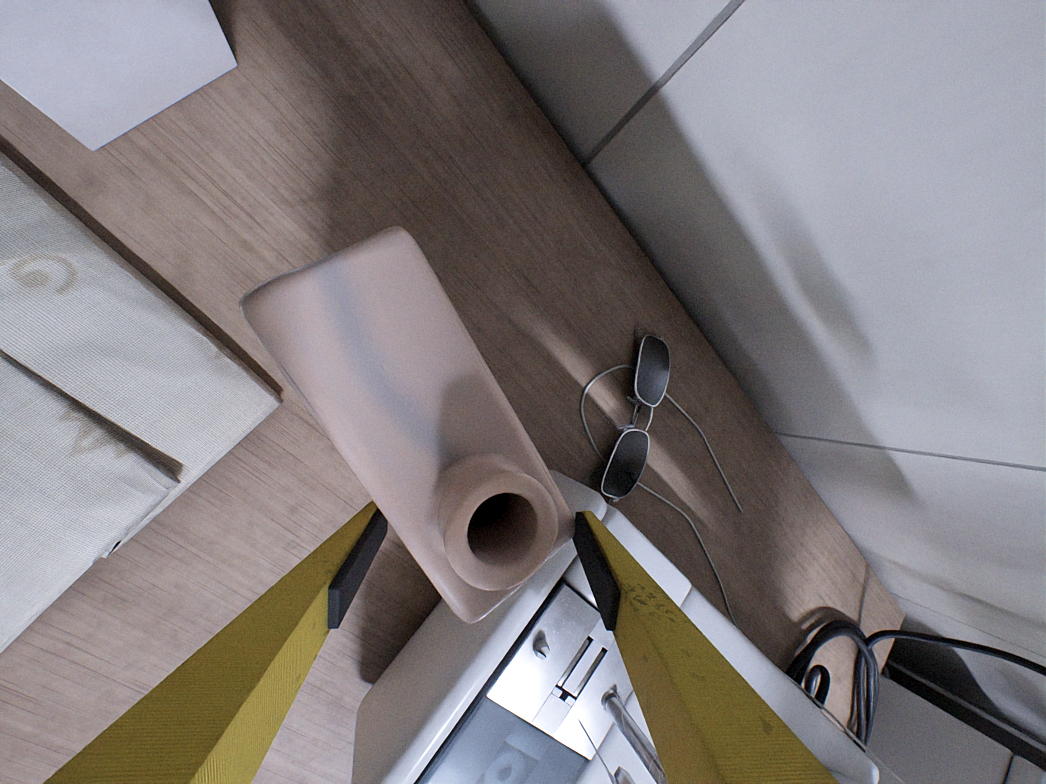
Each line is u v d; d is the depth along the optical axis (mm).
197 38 151
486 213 222
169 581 167
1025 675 376
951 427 223
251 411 169
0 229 135
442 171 212
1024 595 290
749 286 243
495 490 70
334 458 192
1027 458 207
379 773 145
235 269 174
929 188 150
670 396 282
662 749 53
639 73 190
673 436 284
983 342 179
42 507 136
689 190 220
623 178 244
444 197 212
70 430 138
